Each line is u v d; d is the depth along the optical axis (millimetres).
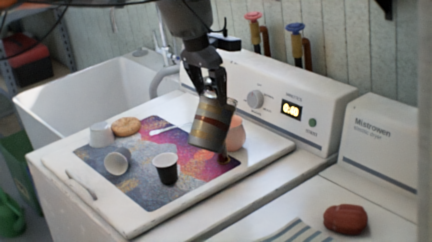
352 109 1492
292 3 1794
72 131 2562
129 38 2765
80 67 3411
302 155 1612
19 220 2951
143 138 1765
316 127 1593
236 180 1540
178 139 1730
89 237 1600
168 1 1246
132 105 2678
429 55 332
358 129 1484
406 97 1582
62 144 1858
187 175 1561
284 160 1604
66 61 3558
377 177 1455
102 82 2586
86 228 1590
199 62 1317
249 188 1516
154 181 1559
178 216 1458
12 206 3034
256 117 1778
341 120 1570
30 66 3346
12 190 3466
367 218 1311
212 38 1364
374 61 1623
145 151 1698
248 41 2043
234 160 1591
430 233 377
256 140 1665
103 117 2629
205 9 1276
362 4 1580
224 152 1633
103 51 3062
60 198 1688
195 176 1552
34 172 1820
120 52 2906
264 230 1367
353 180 1483
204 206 1478
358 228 1290
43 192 1827
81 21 3142
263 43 1917
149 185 1546
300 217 1388
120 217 1446
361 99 1512
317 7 1717
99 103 2602
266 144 1640
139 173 1603
